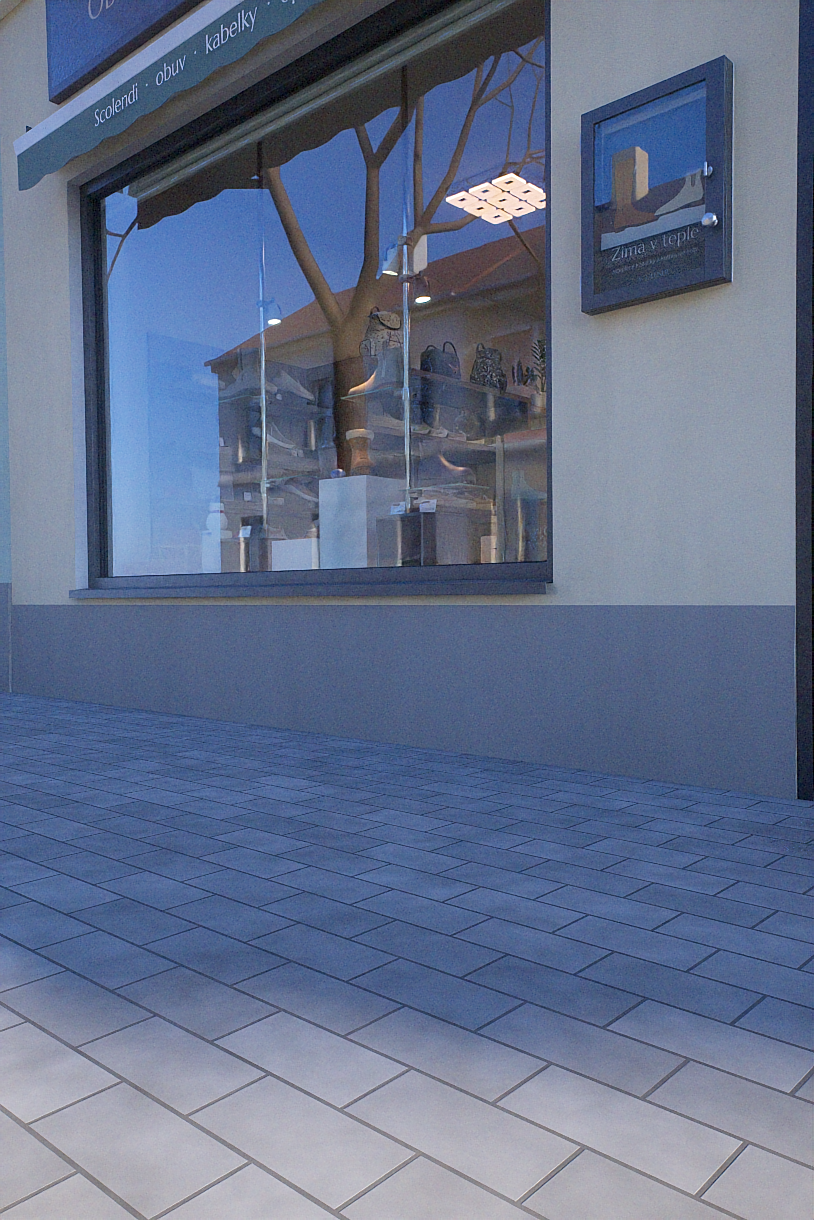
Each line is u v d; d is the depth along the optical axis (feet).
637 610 7.840
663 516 7.696
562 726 8.355
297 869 5.334
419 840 5.925
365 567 10.423
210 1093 2.970
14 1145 2.718
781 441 7.051
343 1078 3.047
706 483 7.446
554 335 8.371
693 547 7.528
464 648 9.090
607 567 8.052
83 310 14.191
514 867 5.328
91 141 12.297
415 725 9.538
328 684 10.398
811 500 6.915
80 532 14.184
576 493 8.245
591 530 8.151
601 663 8.078
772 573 7.111
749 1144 2.681
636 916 4.519
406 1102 2.902
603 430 8.055
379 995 3.662
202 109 11.985
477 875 5.184
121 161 13.391
